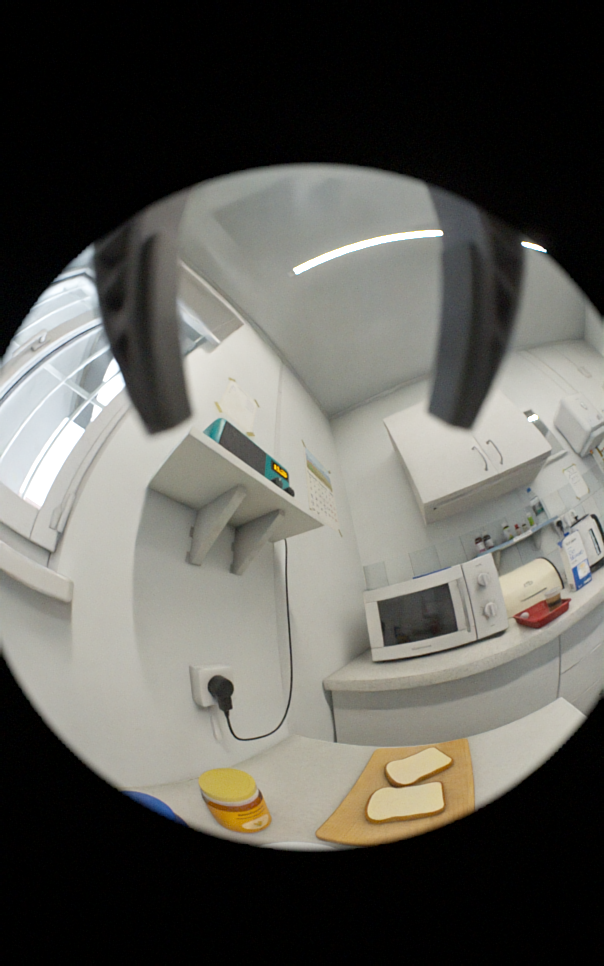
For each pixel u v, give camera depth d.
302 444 0.989
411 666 0.413
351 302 0.920
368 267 0.661
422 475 0.855
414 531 1.060
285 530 0.462
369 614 0.606
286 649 0.408
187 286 0.395
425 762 0.092
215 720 0.179
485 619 0.398
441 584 0.525
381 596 0.612
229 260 0.534
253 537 0.381
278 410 0.871
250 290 0.778
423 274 0.630
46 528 0.135
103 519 0.187
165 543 0.274
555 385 0.640
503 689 0.206
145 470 0.273
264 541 0.378
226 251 0.463
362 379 1.506
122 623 0.161
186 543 0.311
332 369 1.415
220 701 0.183
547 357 0.678
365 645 0.804
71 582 0.103
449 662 0.343
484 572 0.458
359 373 1.454
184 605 0.262
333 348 1.252
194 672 0.202
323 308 0.962
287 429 0.889
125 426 0.244
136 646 0.162
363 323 1.066
